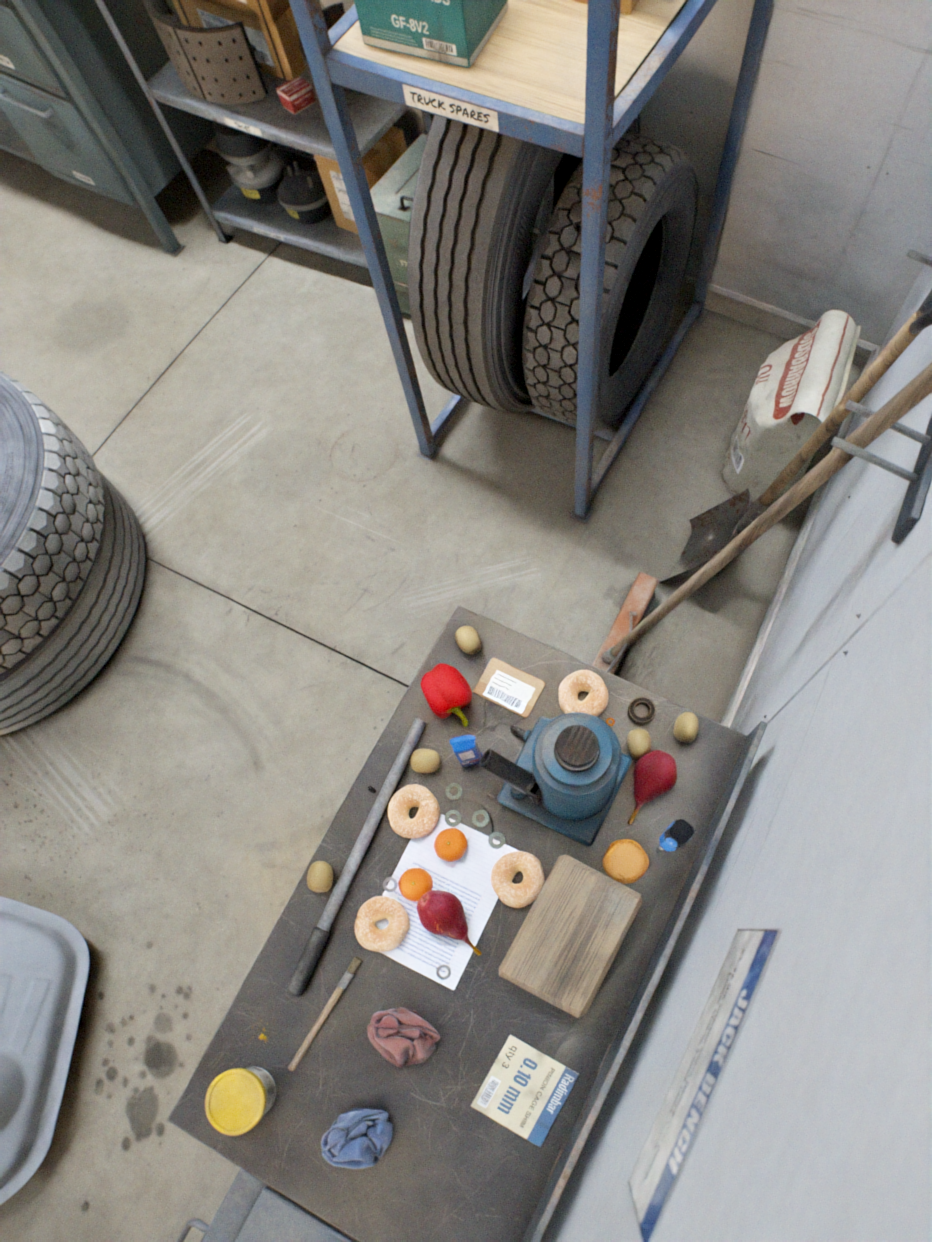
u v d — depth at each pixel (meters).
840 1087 0.367
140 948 1.791
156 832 1.896
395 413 2.371
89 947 1.790
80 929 1.805
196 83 2.112
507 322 1.737
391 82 1.155
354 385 2.416
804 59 1.720
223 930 1.811
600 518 2.227
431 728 1.148
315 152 2.098
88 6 2.127
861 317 2.293
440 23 1.108
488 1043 0.991
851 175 1.907
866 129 1.792
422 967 1.025
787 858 0.713
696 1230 0.459
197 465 2.308
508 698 1.160
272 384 2.423
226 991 1.759
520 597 2.135
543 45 1.180
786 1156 0.388
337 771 1.958
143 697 2.029
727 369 2.441
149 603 2.133
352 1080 0.971
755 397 1.949
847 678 0.807
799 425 1.876
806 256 2.189
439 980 1.019
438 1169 0.933
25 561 1.605
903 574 0.750
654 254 2.200
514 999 1.011
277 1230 1.057
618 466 2.294
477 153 1.443
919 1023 0.323
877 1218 0.280
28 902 1.827
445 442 2.327
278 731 1.995
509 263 1.594
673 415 2.367
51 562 1.682
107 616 1.965
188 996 1.752
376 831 1.092
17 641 1.684
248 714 2.012
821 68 1.721
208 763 1.963
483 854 1.081
